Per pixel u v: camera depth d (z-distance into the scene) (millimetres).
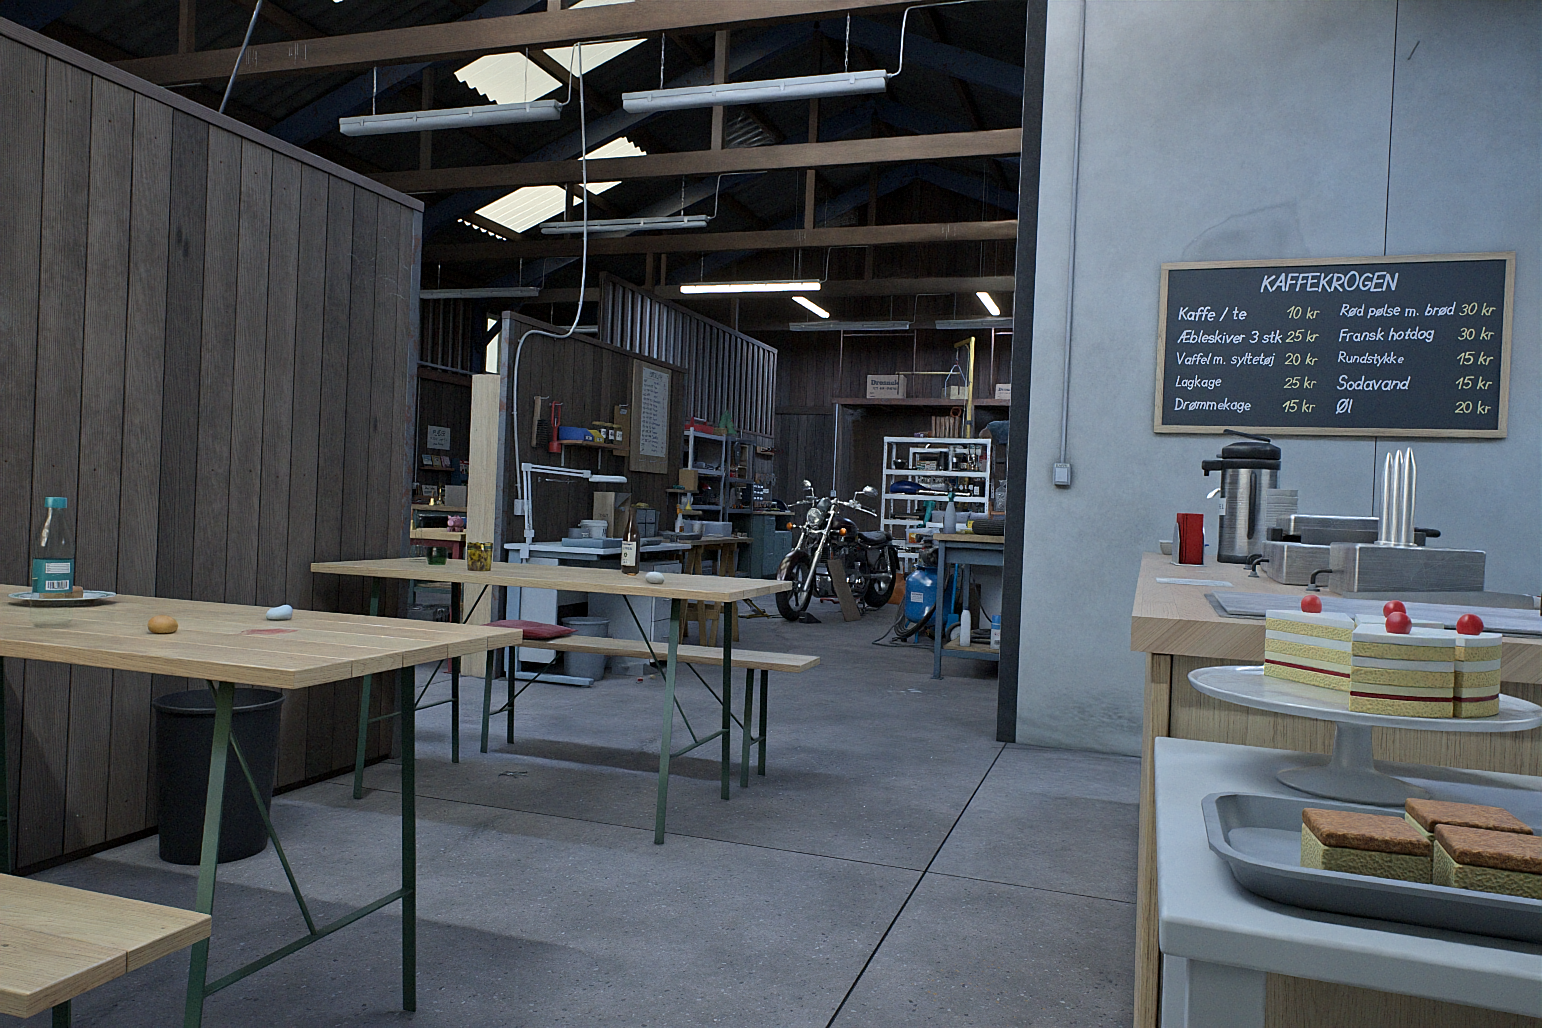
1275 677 1117
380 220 3948
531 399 6220
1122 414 4765
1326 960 648
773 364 16074
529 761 4200
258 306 3432
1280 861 782
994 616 6633
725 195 15537
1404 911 675
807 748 4619
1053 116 4871
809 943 2573
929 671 6956
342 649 1762
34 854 2815
